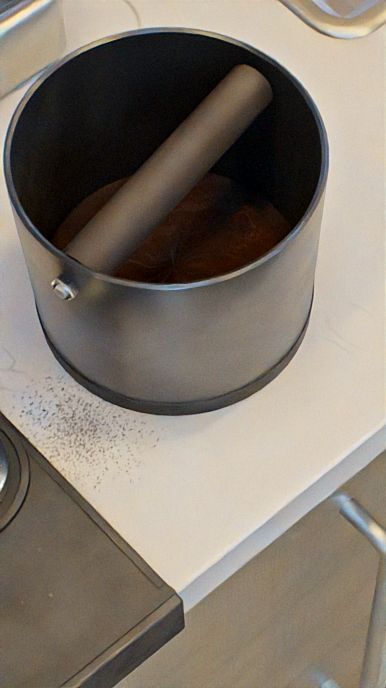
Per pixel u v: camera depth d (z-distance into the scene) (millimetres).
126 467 798
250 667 1005
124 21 914
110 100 799
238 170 840
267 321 764
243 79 766
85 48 764
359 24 913
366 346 830
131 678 872
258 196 843
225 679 987
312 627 1039
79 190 834
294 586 957
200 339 750
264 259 717
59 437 803
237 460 801
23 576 767
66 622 758
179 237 825
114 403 810
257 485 795
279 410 813
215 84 795
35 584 766
